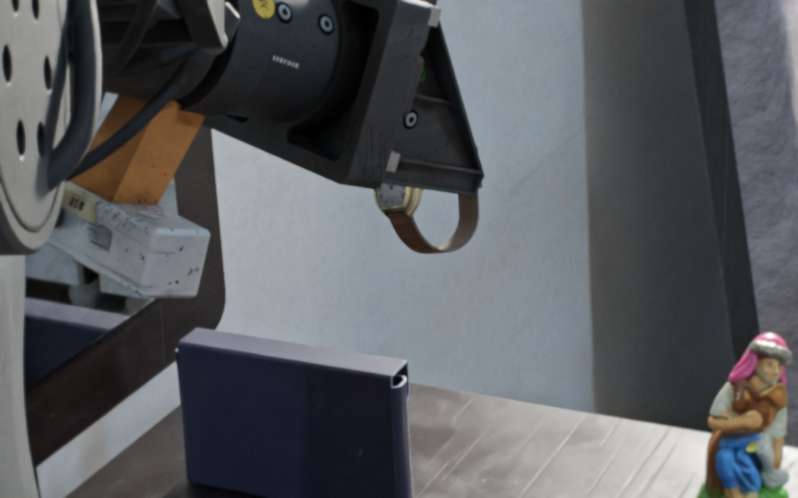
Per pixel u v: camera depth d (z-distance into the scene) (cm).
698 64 154.2
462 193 73.2
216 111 63.3
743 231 158.1
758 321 160.6
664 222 196.3
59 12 31.5
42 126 30.1
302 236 118.1
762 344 84.4
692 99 200.5
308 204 118.3
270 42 62.2
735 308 161.2
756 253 158.5
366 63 65.8
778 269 158.8
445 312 142.2
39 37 30.1
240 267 111.0
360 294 127.4
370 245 127.9
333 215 121.9
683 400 213.1
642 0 179.2
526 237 157.0
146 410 103.0
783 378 85.4
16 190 28.2
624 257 184.3
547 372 166.6
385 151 65.0
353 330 127.1
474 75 141.7
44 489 94.7
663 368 203.2
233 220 109.5
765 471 86.4
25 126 28.9
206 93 61.9
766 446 85.5
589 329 176.6
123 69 58.3
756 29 151.9
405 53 64.1
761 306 160.1
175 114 62.7
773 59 153.1
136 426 102.2
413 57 64.5
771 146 155.1
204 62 60.9
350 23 65.2
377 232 128.7
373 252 128.5
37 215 29.5
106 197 61.9
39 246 29.6
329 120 66.5
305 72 64.1
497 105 146.9
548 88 157.5
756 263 158.8
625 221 183.1
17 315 33.0
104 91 58.3
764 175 156.0
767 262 158.7
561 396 171.2
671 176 196.6
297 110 65.4
